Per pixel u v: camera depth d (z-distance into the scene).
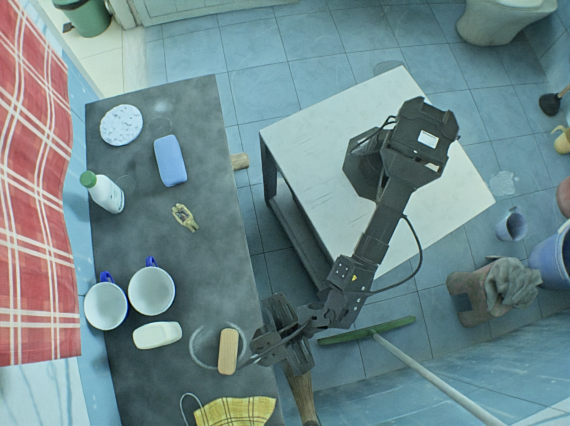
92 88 1.041
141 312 0.750
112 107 0.951
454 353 1.489
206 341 0.813
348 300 0.585
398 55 1.881
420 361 1.517
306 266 1.477
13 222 0.313
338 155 1.010
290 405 1.331
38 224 0.364
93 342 0.754
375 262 0.591
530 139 1.778
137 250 0.860
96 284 0.762
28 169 0.370
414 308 1.572
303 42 1.891
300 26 1.918
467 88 1.842
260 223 1.658
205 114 0.945
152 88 0.964
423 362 1.501
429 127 0.567
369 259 0.590
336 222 0.966
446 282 1.597
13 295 0.288
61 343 0.359
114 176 0.904
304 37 1.899
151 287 0.829
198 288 0.841
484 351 1.345
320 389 1.491
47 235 0.377
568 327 1.200
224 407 0.773
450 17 1.964
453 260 1.623
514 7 1.492
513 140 1.774
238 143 1.748
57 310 0.362
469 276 1.458
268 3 1.910
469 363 1.244
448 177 0.999
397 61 1.872
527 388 0.792
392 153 0.577
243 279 0.847
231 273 0.850
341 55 1.874
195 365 0.800
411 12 1.962
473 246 1.639
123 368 0.794
